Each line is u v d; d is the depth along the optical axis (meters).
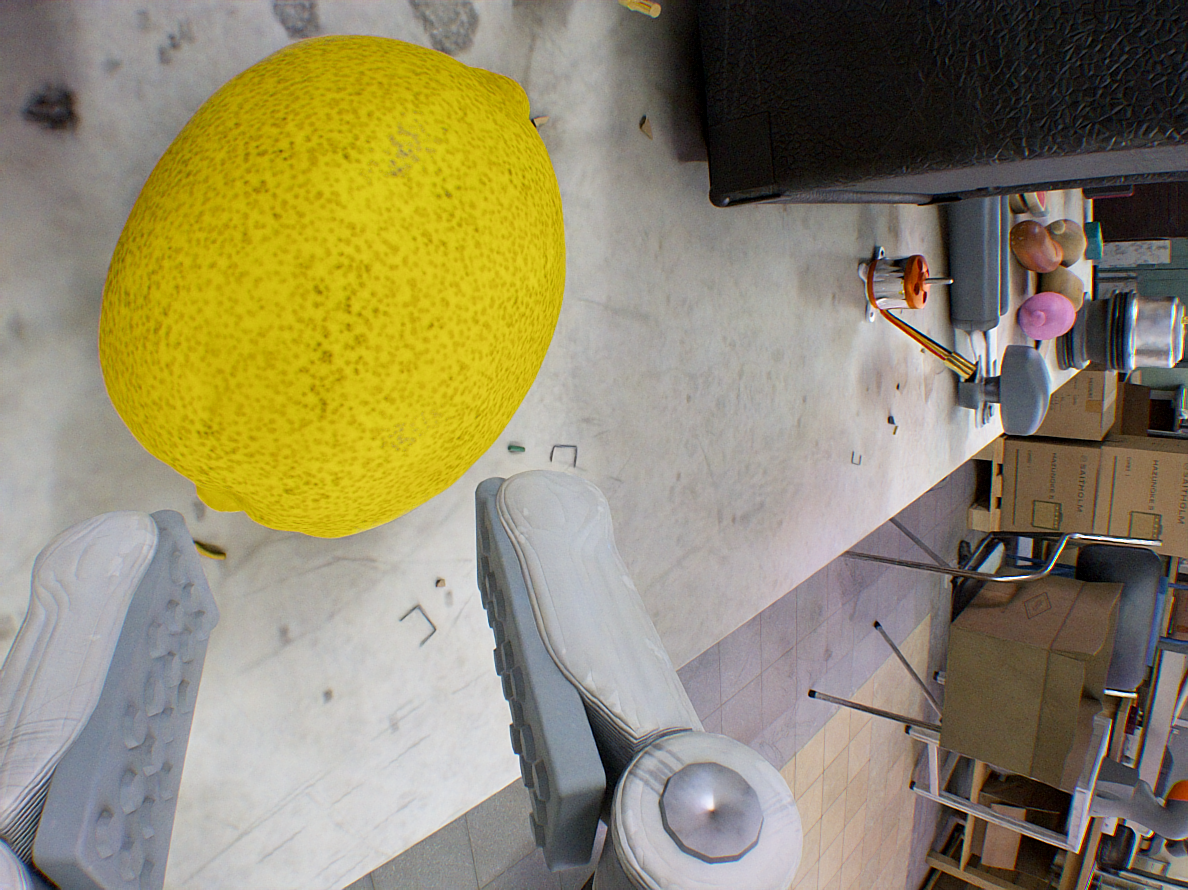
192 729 0.142
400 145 0.091
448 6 0.169
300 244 0.084
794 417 0.308
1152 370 4.820
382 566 0.172
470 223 0.096
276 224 0.084
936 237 0.415
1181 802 2.214
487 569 0.070
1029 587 1.837
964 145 0.169
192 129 0.093
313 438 0.092
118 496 0.130
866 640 2.431
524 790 1.321
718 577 0.277
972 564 3.312
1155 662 2.976
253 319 0.084
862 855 2.708
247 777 0.152
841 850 2.528
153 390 0.088
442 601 0.185
